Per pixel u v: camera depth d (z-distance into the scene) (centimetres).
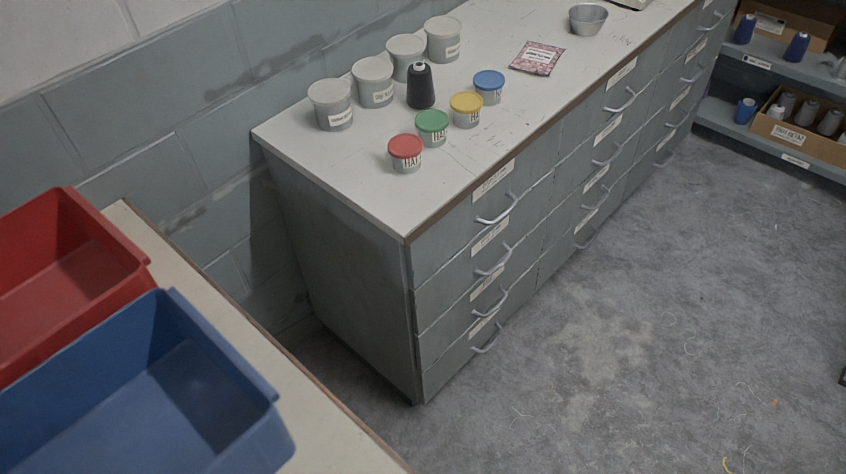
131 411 91.8
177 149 129.1
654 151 226.6
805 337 198.2
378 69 139.9
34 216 105.1
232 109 134.7
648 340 200.2
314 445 87.3
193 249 147.0
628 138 196.4
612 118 173.9
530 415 184.6
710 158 257.9
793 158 238.7
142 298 88.4
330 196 133.8
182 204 137.5
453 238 135.6
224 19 122.1
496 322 187.8
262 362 96.9
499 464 175.1
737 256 221.9
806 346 196.0
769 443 175.5
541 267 194.8
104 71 109.3
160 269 111.0
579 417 183.5
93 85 109.1
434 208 121.0
